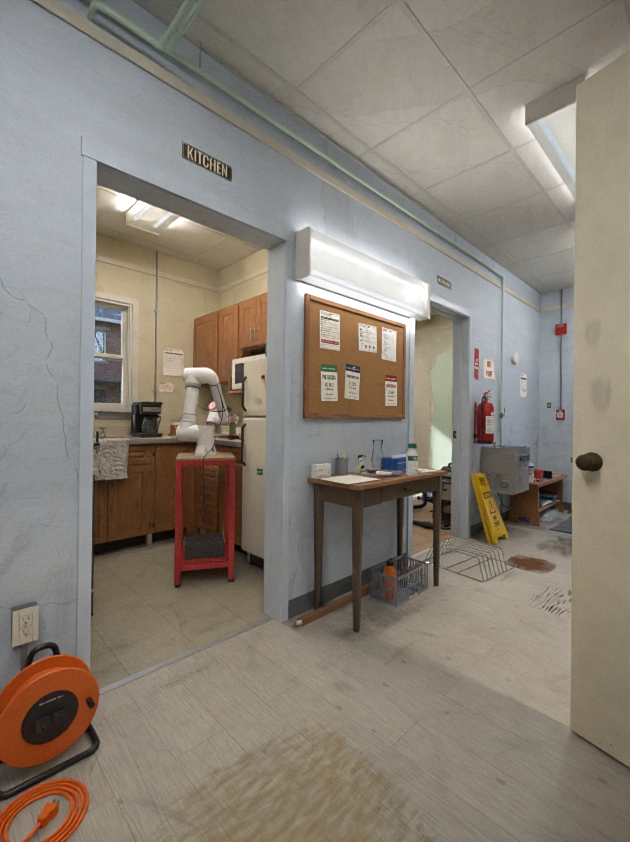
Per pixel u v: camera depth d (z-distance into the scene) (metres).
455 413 3.731
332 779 1.195
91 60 1.463
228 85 1.868
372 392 2.632
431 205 3.031
